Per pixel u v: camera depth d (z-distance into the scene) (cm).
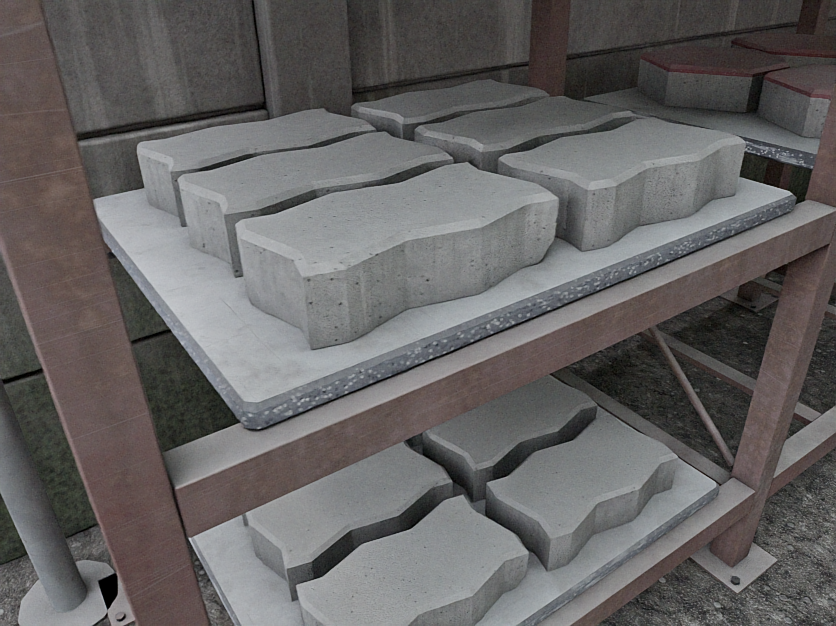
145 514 37.1
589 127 71.4
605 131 68.5
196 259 58.7
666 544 83.3
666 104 102.0
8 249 27.9
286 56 92.4
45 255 28.9
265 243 47.0
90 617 94.0
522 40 118.1
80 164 28.2
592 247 58.1
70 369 31.5
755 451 89.0
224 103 94.1
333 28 94.5
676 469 91.8
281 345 46.3
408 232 47.6
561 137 66.9
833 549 101.3
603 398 114.1
